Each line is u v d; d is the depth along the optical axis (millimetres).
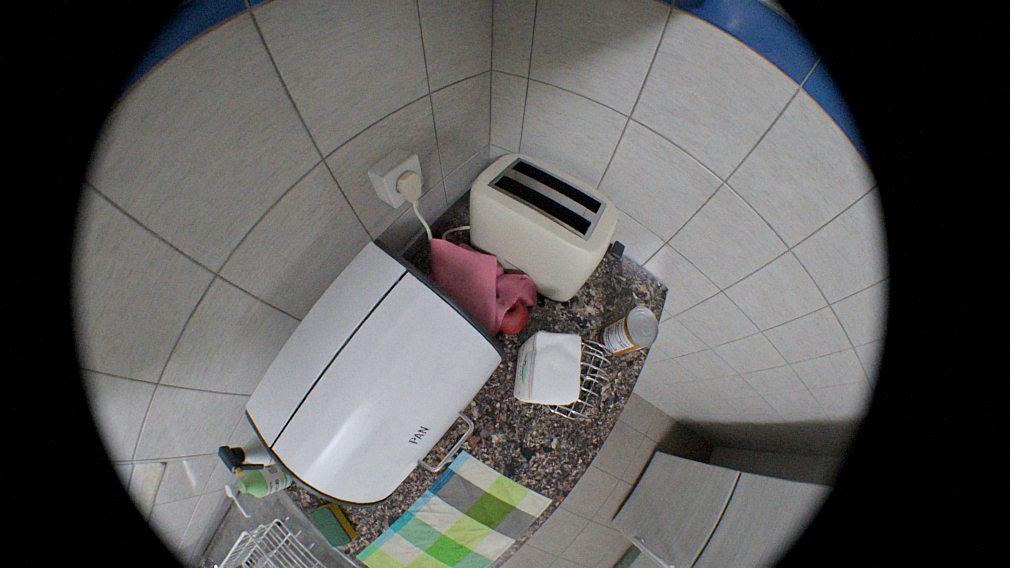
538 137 445
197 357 165
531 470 351
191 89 58
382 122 273
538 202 386
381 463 262
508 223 372
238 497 248
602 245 326
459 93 347
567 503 919
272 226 220
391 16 156
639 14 137
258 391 237
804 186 117
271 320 281
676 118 228
